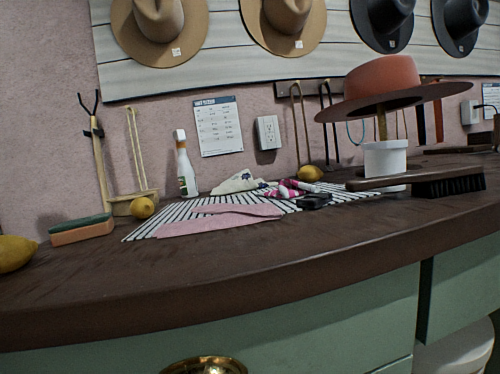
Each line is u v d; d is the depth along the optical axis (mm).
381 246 170
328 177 604
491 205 189
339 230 203
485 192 225
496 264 239
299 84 742
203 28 663
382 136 506
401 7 651
